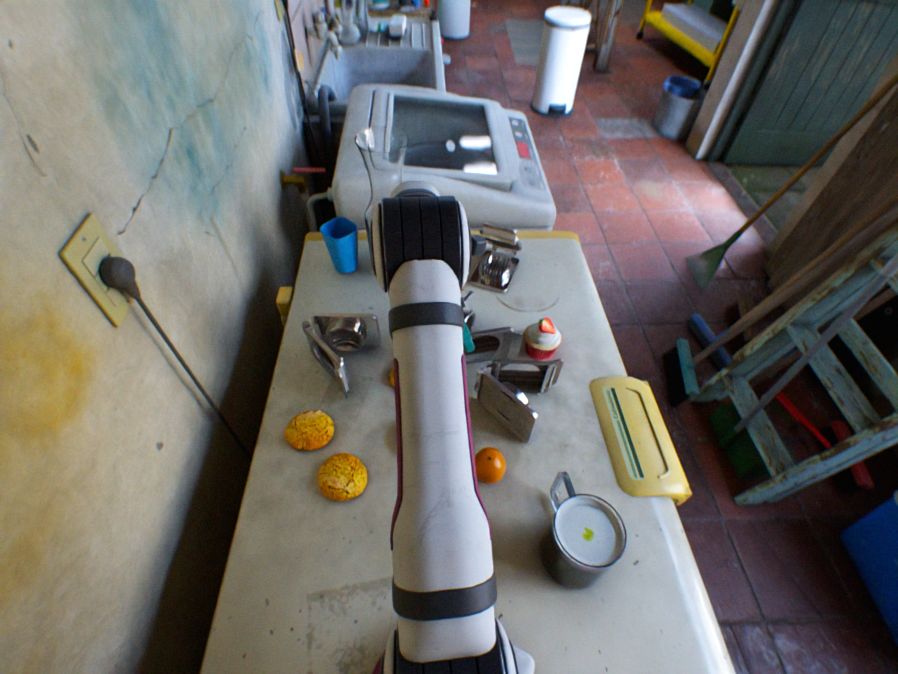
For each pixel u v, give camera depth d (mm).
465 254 325
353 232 926
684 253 2501
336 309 928
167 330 712
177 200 750
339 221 962
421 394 302
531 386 796
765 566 1500
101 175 575
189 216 786
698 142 3099
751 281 2372
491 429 763
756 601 1437
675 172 3028
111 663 574
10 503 440
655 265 2433
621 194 2851
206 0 869
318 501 681
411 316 309
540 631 584
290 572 620
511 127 1413
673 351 1998
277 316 1231
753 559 1513
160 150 705
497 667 283
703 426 1822
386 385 814
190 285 784
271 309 1185
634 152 3182
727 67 2792
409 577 278
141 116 660
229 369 928
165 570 696
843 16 2462
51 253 496
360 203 1130
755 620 1404
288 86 1390
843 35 2530
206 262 842
